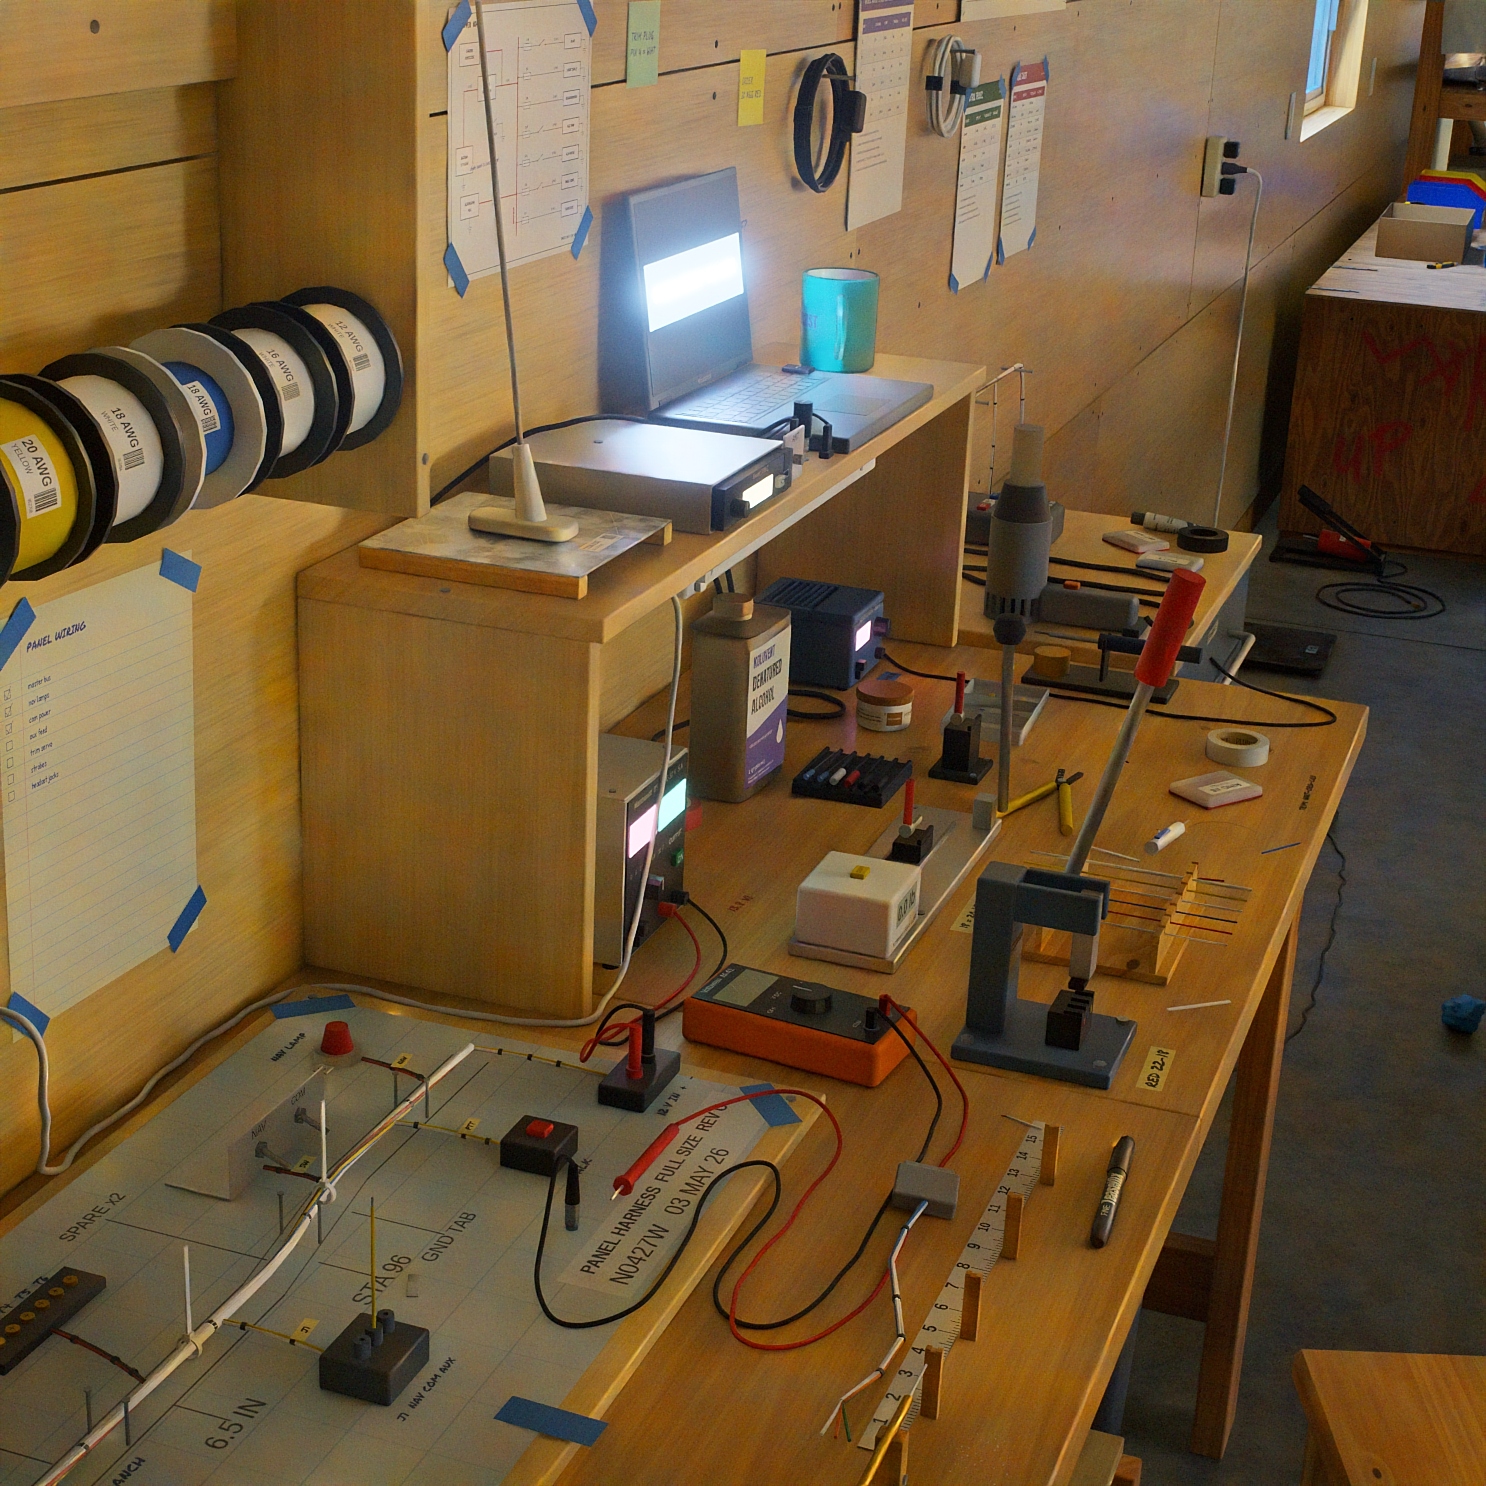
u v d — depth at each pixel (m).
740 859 2.163
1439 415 6.510
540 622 1.757
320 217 1.616
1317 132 6.833
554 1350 1.427
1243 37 5.419
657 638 2.556
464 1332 1.440
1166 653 1.736
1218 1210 3.389
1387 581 6.415
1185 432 5.522
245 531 1.742
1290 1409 2.958
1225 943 2.039
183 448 1.376
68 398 1.309
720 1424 1.388
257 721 1.800
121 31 1.476
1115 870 2.176
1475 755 5.194
